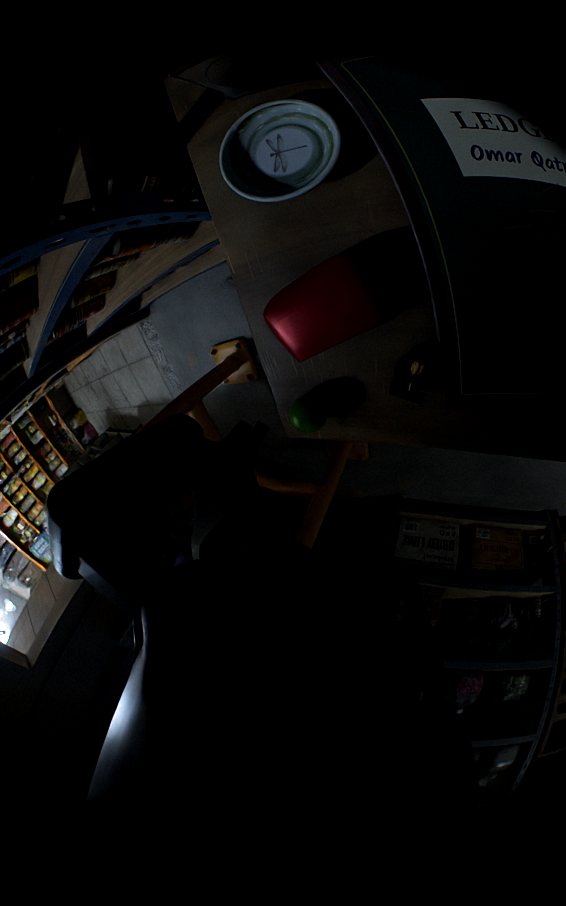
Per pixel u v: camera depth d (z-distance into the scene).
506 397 0.142
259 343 0.238
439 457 1.096
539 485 0.872
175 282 0.902
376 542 0.111
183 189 0.241
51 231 0.084
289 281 0.181
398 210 0.108
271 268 0.177
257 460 1.761
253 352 1.150
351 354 0.207
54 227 0.084
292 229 0.146
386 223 0.119
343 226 0.132
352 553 0.117
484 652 1.718
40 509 2.375
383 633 0.051
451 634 0.890
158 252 0.471
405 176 0.075
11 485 1.953
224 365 1.129
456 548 1.056
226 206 0.143
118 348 1.561
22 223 0.054
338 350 0.210
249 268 0.184
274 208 0.136
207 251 0.741
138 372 1.658
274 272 0.179
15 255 0.068
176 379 1.527
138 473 0.050
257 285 0.194
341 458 1.145
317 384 0.245
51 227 0.082
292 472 1.684
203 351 1.268
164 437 0.065
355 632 0.053
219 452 0.082
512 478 0.946
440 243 0.099
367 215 0.119
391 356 0.192
